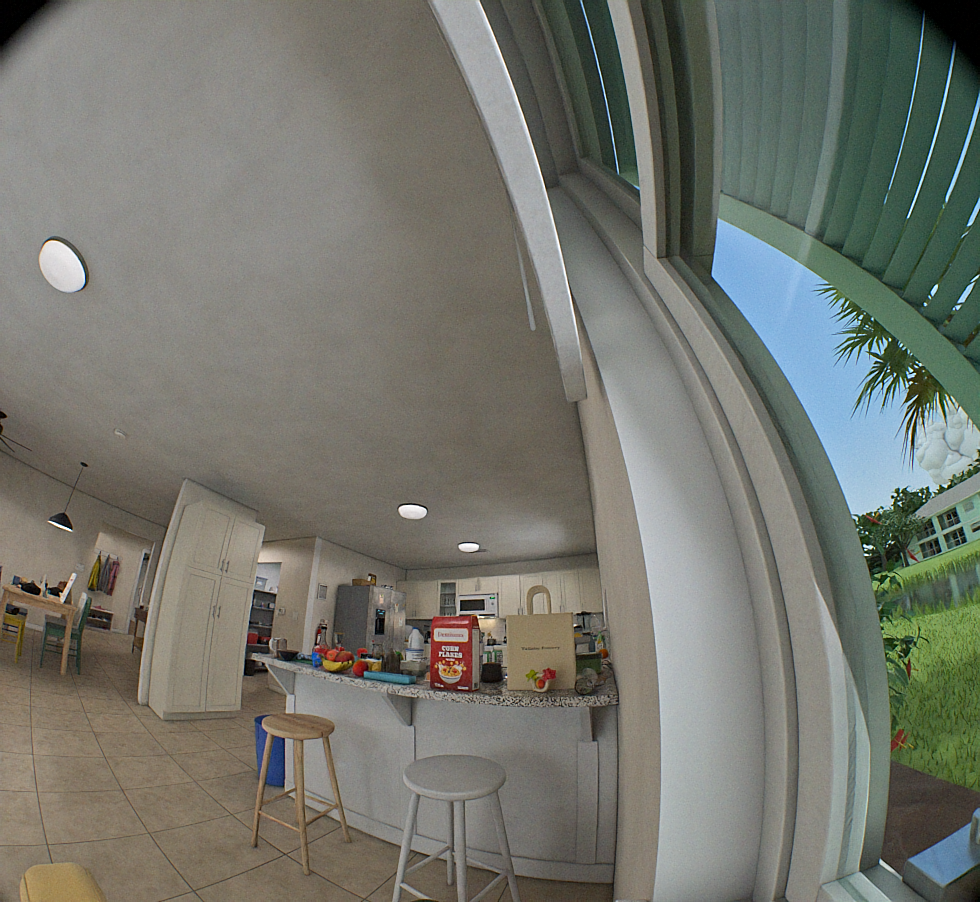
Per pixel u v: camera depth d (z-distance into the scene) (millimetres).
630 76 122
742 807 122
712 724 161
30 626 1847
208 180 629
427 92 536
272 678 3769
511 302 1280
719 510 222
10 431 1492
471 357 1580
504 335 1450
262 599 5524
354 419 2026
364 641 4125
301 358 1512
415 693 1068
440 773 798
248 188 708
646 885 138
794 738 112
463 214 924
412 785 709
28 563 2042
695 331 230
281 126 549
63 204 398
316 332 1371
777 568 161
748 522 187
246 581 2803
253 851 682
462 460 2537
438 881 742
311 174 724
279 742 1431
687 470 246
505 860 674
